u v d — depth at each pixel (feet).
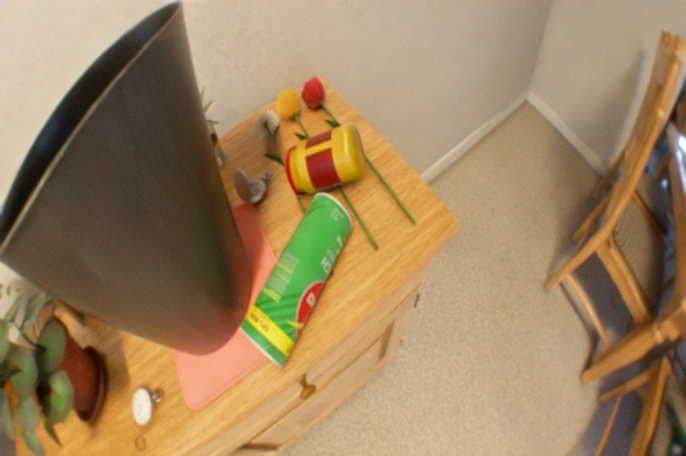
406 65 2.740
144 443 0.822
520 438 2.531
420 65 2.872
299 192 1.382
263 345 0.875
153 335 0.705
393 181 1.482
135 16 1.008
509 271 3.728
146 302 0.597
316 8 1.788
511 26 3.586
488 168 4.802
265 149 1.691
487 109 4.747
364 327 1.466
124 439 0.814
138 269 0.534
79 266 0.370
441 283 3.756
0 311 0.737
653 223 2.159
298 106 1.750
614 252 2.077
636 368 2.380
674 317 1.034
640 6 1.945
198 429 0.895
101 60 0.611
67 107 0.527
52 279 0.317
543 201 4.335
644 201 2.326
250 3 1.472
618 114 3.551
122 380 0.966
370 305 1.153
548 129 5.428
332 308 1.155
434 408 2.936
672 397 0.924
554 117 5.390
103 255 0.423
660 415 0.954
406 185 1.462
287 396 1.359
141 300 0.577
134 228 0.491
